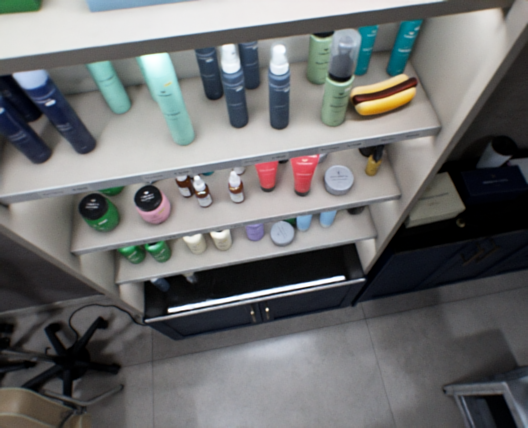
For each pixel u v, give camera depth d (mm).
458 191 1333
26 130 651
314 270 1494
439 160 793
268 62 825
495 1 512
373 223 1269
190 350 1960
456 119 698
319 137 741
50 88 589
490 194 1263
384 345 1964
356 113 769
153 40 467
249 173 1035
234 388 1875
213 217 972
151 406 1841
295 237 1247
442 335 1986
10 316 2038
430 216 1234
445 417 1809
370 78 815
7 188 691
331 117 727
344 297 1743
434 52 736
